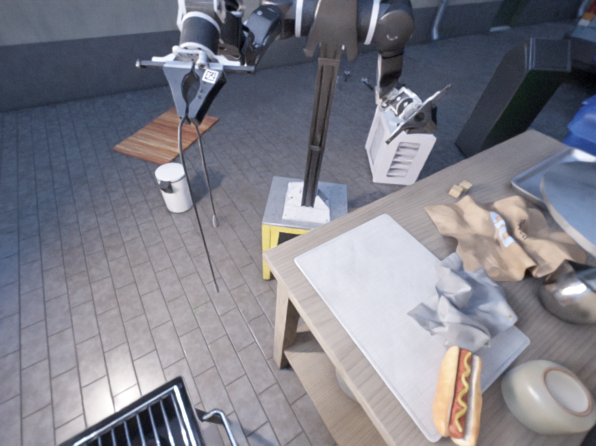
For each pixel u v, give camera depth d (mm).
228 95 3014
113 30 2561
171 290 1462
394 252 697
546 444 456
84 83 2699
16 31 2252
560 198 289
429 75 3768
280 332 957
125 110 2673
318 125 955
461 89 3507
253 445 1059
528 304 626
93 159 2149
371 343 544
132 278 1495
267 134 2535
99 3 2400
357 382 500
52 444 1027
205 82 409
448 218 776
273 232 1571
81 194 1891
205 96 406
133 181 2008
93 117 2555
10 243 1597
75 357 1224
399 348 540
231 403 1144
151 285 1474
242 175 2125
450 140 2655
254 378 1210
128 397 1137
